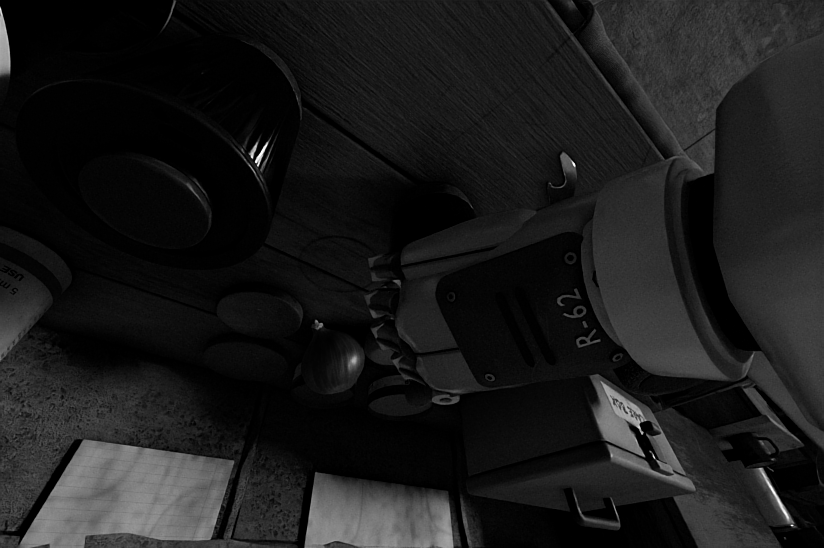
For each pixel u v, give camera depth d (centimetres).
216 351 41.8
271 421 49.3
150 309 37.4
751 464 100.0
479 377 9.1
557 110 23.3
